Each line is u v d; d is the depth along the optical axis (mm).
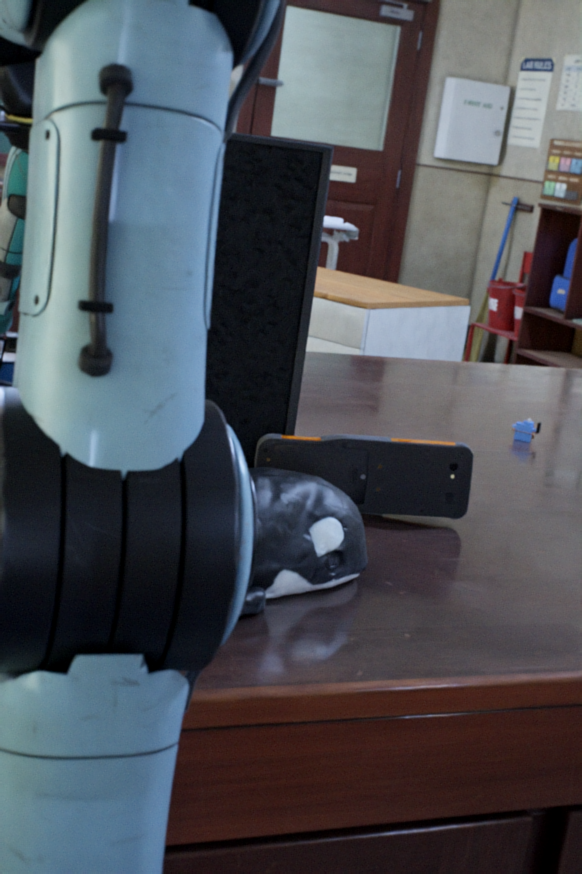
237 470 492
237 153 1256
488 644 968
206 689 824
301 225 1296
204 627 480
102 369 456
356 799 897
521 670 927
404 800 914
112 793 492
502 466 1542
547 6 7066
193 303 477
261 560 971
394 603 1027
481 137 7313
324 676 869
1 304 1011
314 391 1837
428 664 914
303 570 996
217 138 477
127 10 446
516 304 6754
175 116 459
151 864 517
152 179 459
